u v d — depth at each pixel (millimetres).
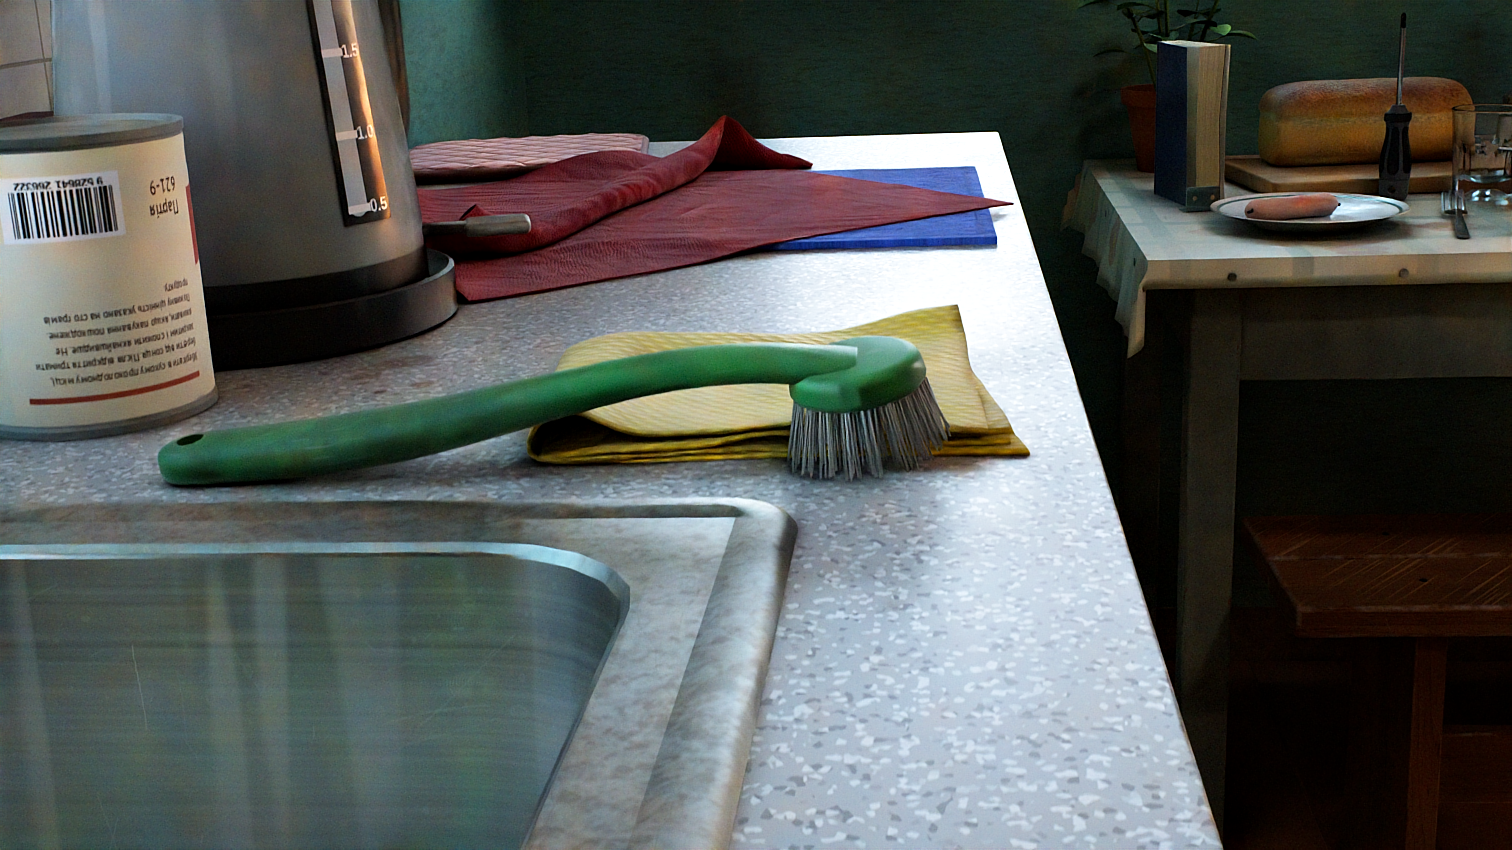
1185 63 1949
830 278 842
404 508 513
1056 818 329
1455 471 2496
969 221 960
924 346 662
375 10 754
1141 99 2223
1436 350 1758
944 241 914
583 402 538
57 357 608
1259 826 2132
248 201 706
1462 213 1855
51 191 594
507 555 484
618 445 561
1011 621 422
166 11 689
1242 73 2376
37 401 613
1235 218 1808
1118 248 1920
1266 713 2430
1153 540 2450
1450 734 1801
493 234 788
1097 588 441
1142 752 353
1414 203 1950
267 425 561
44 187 593
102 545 499
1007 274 834
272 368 709
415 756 500
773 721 374
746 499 508
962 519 496
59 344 607
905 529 489
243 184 704
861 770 351
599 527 494
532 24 2450
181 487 556
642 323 762
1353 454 2505
